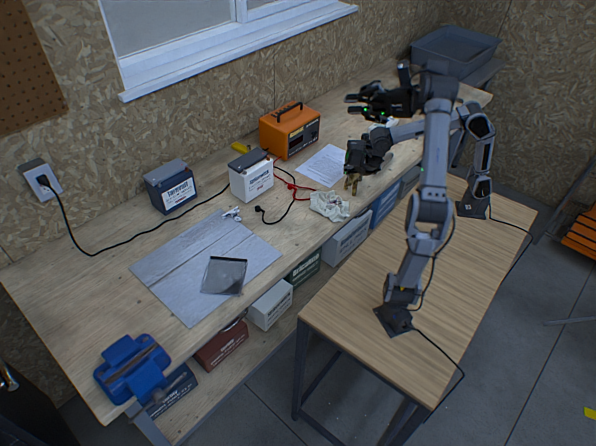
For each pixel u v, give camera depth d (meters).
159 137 1.454
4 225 1.196
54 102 1.096
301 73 1.869
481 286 1.204
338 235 1.973
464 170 3.112
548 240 2.612
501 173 2.965
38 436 1.137
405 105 0.942
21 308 1.158
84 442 1.722
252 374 1.782
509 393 1.909
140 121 1.359
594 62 2.228
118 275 1.248
